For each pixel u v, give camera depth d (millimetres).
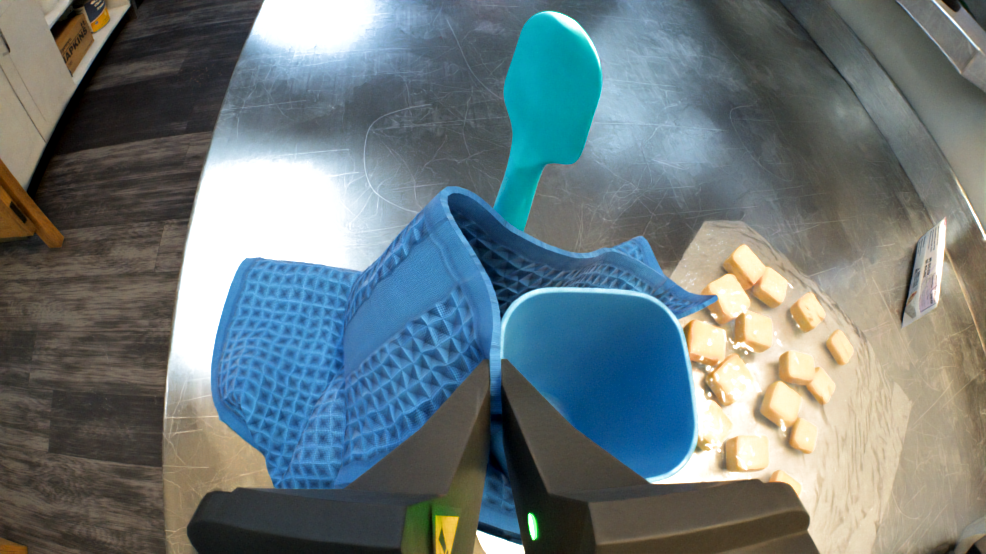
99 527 760
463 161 303
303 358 220
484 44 369
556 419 90
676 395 150
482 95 337
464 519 82
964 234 346
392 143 301
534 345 186
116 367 972
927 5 258
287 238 256
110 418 905
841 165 392
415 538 50
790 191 351
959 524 220
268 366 207
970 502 231
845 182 379
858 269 325
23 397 842
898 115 422
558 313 165
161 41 1593
